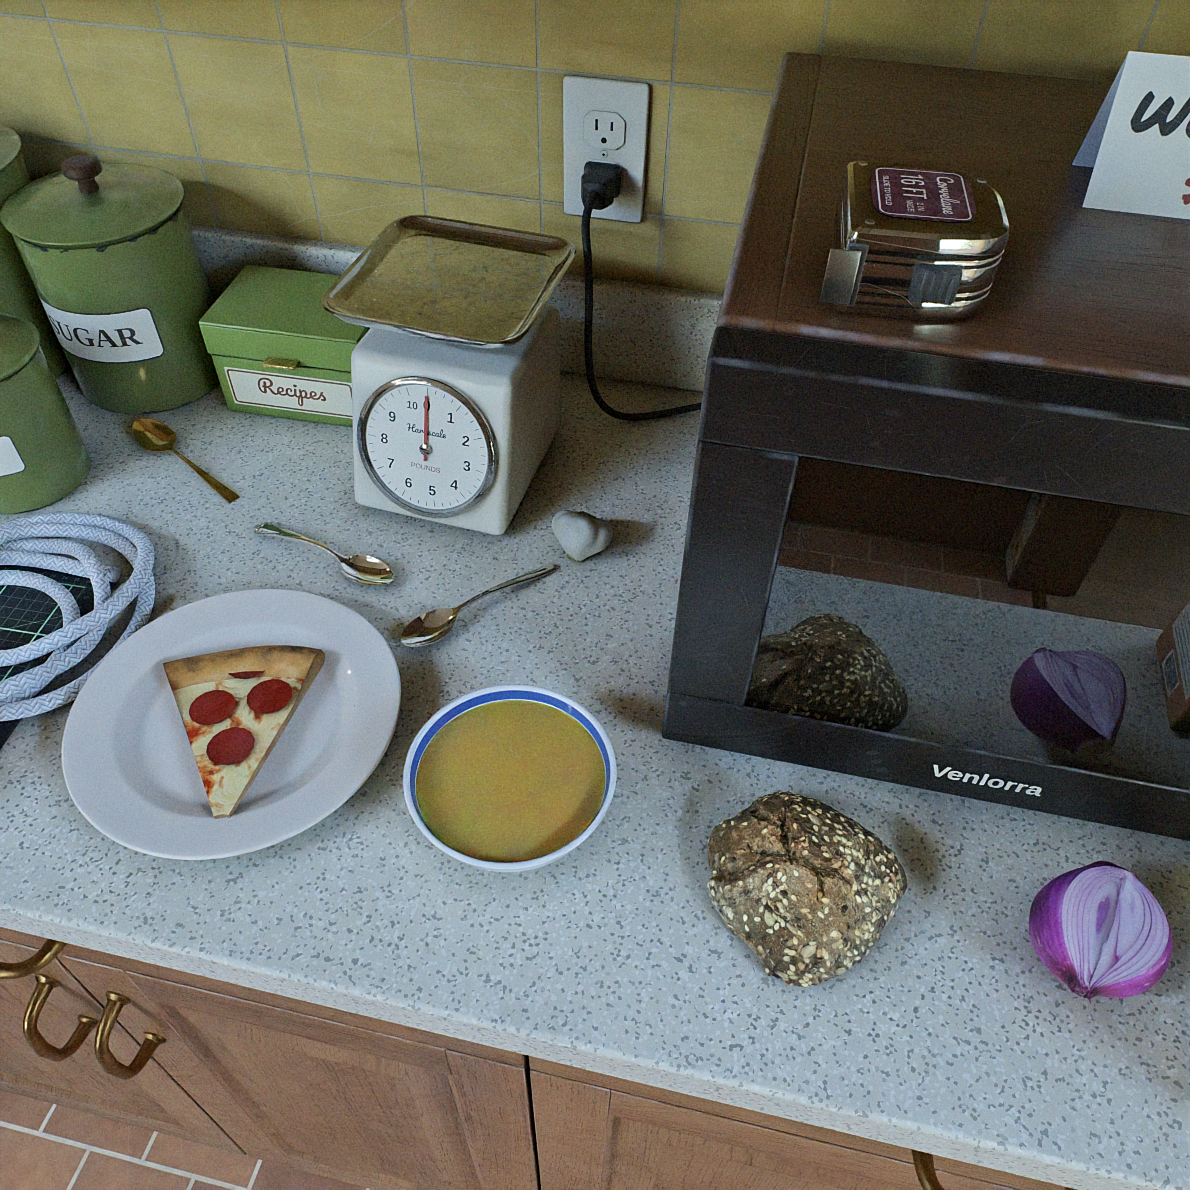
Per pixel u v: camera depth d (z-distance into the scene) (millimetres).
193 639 710
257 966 567
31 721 678
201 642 711
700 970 569
